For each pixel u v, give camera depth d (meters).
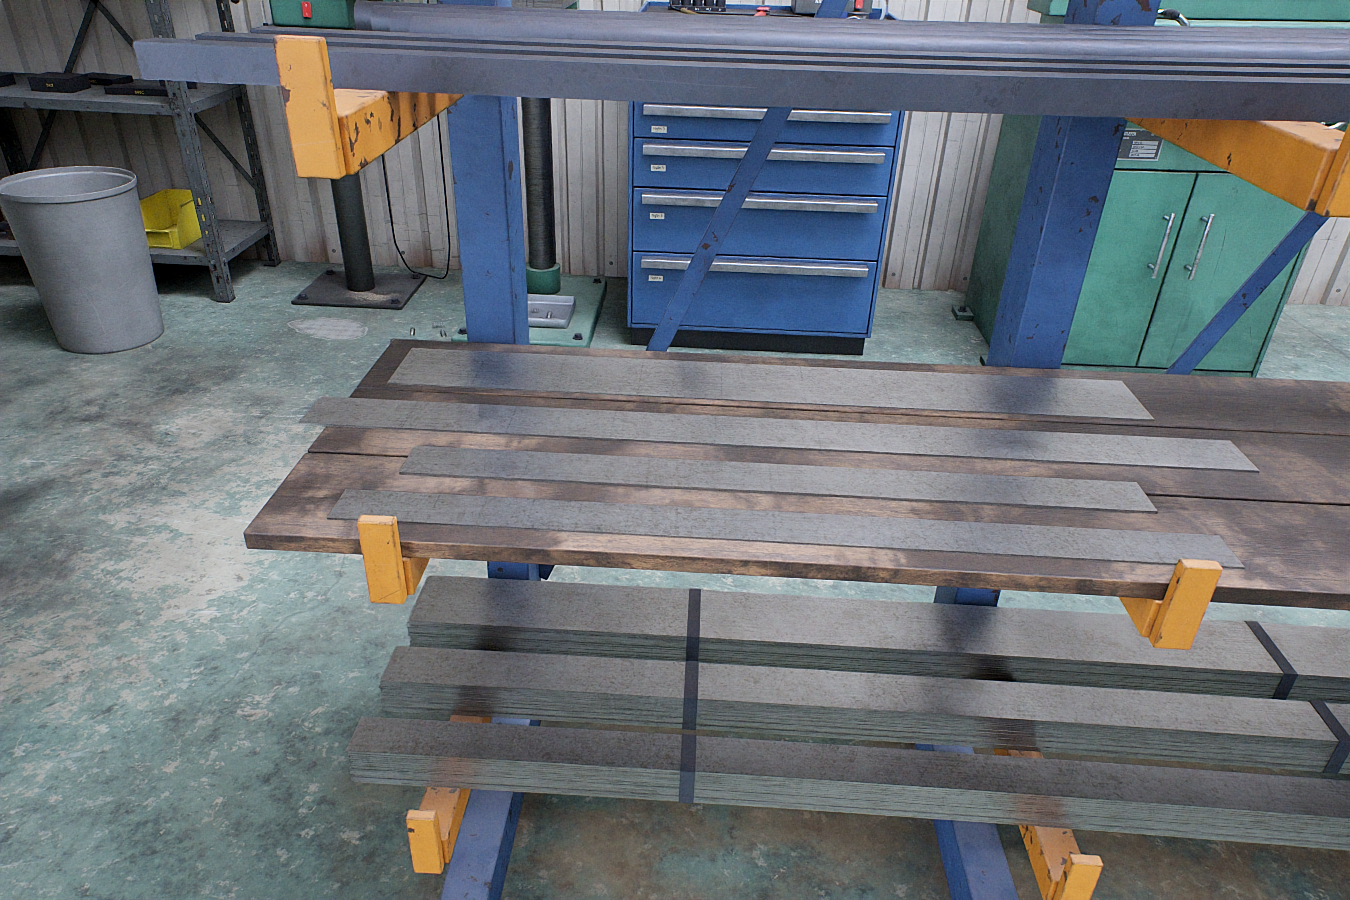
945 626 1.215
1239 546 0.809
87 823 1.331
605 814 1.361
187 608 1.730
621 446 0.930
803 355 2.794
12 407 2.378
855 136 2.459
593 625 1.197
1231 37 0.834
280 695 1.548
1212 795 0.991
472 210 1.063
